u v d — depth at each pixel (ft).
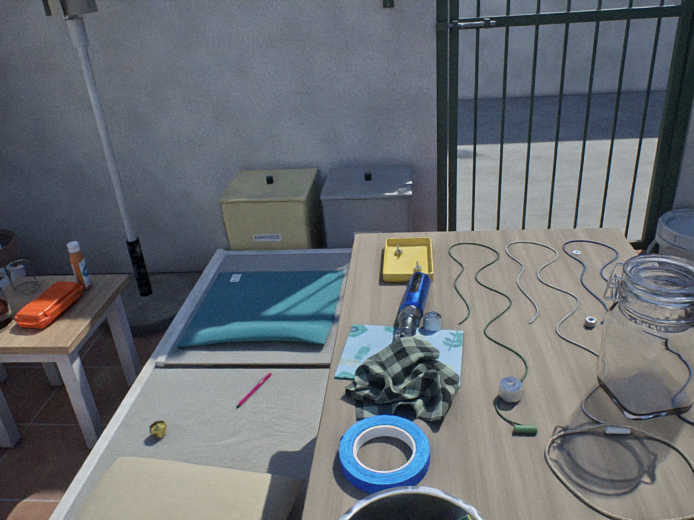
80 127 8.463
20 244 9.456
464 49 17.444
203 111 8.201
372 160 8.317
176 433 4.776
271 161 8.452
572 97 17.493
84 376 5.811
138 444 4.696
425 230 8.741
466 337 3.286
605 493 2.323
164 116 8.282
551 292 3.634
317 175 8.490
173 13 7.640
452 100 7.941
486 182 11.970
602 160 12.639
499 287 3.726
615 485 2.353
